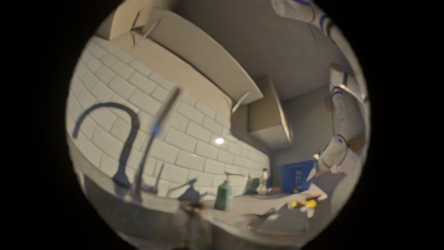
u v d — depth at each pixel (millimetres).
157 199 203
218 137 549
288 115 1335
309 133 923
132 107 265
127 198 103
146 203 142
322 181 448
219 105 653
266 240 53
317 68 688
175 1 258
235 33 760
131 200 108
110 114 187
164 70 413
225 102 714
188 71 535
